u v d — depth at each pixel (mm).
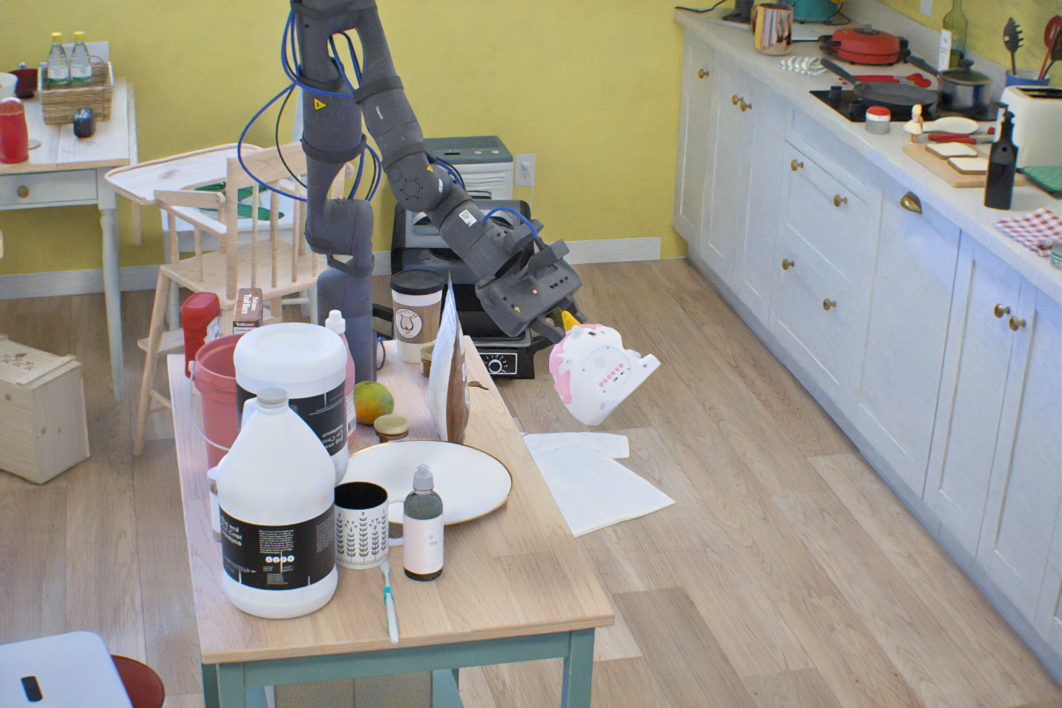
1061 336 3428
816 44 5203
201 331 2727
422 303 2887
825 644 3735
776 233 4969
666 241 5944
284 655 2129
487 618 2206
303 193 4218
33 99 4947
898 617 3844
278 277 4160
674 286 5722
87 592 3812
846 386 4540
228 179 3866
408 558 2275
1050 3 4374
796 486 4430
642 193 5847
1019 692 3560
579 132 5699
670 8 5594
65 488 4265
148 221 5456
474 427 2722
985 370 3773
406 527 2259
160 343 4359
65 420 4294
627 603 3878
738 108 5195
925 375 4076
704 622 3811
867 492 4409
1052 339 3466
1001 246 3565
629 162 5788
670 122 5764
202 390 2434
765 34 4995
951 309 3904
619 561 4052
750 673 3625
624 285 5714
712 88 5411
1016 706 3510
